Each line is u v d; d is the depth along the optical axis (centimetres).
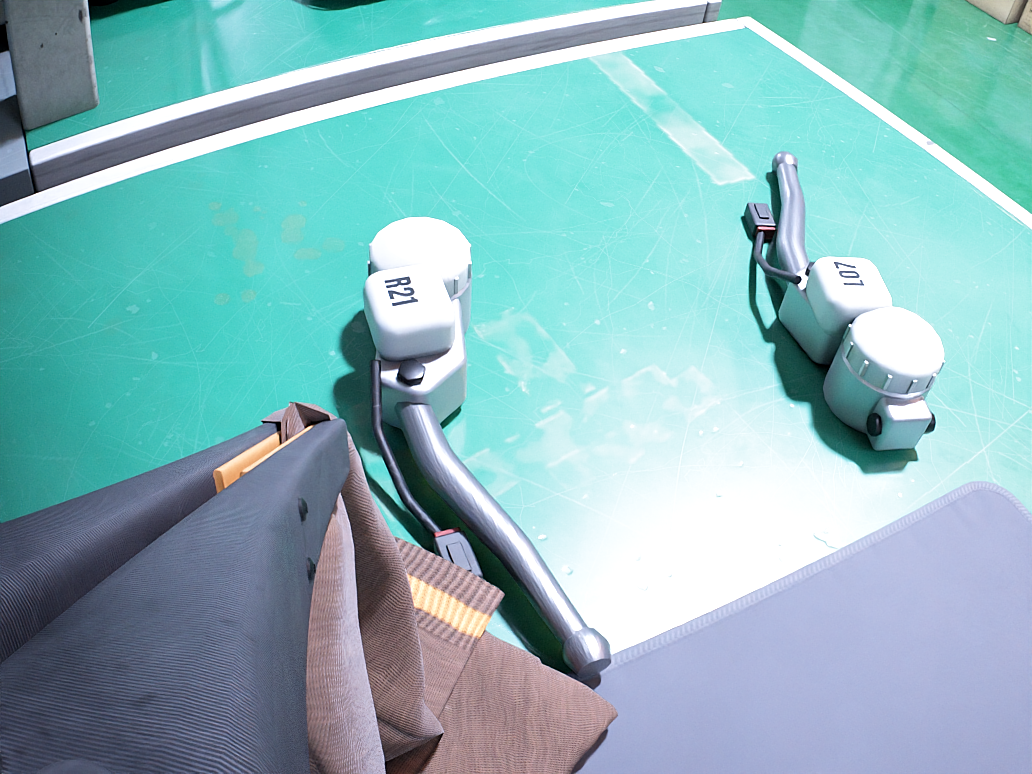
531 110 38.7
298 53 37.9
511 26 44.1
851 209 38.9
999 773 20.5
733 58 47.1
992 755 20.9
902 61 253.4
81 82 30.1
